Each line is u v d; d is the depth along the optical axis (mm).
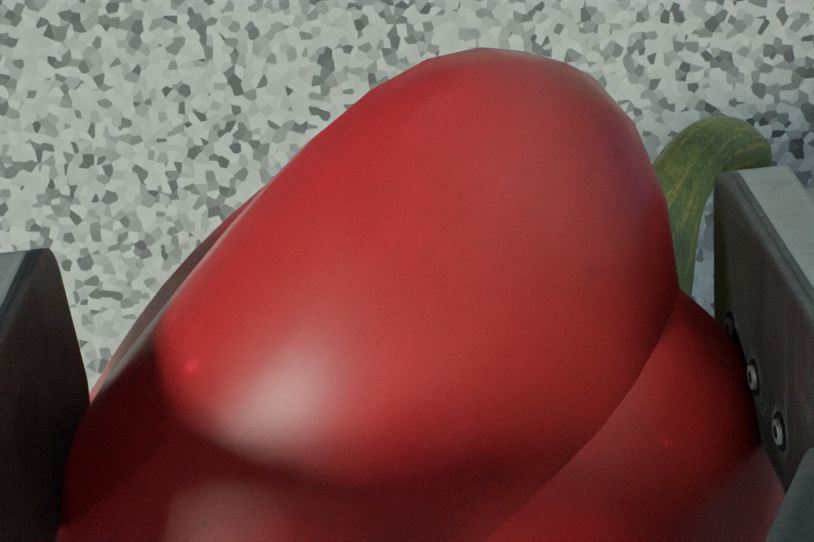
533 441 125
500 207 123
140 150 232
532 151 125
